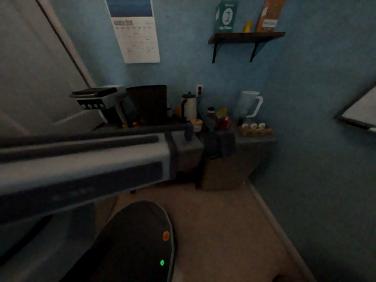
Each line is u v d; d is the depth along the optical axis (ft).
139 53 2.172
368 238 1.314
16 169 0.330
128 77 2.476
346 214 1.482
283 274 2.068
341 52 1.452
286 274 2.067
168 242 1.990
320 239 1.783
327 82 1.602
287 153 2.263
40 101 1.651
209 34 2.056
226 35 1.748
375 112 1.203
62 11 1.756
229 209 3.061
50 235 0.524
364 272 1.357
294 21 2.001
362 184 1.337
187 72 2.479
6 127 1.321
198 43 2.137
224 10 1.672
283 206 2.417
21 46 1.473
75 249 0.573
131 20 1.860
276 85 2.434
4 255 0.469
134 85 2.602
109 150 0.453
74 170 0.354
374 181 1.252
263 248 2.376
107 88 1.868
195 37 2.073
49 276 0.499
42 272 0.468
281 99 2.333
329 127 1.606
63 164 0.365
